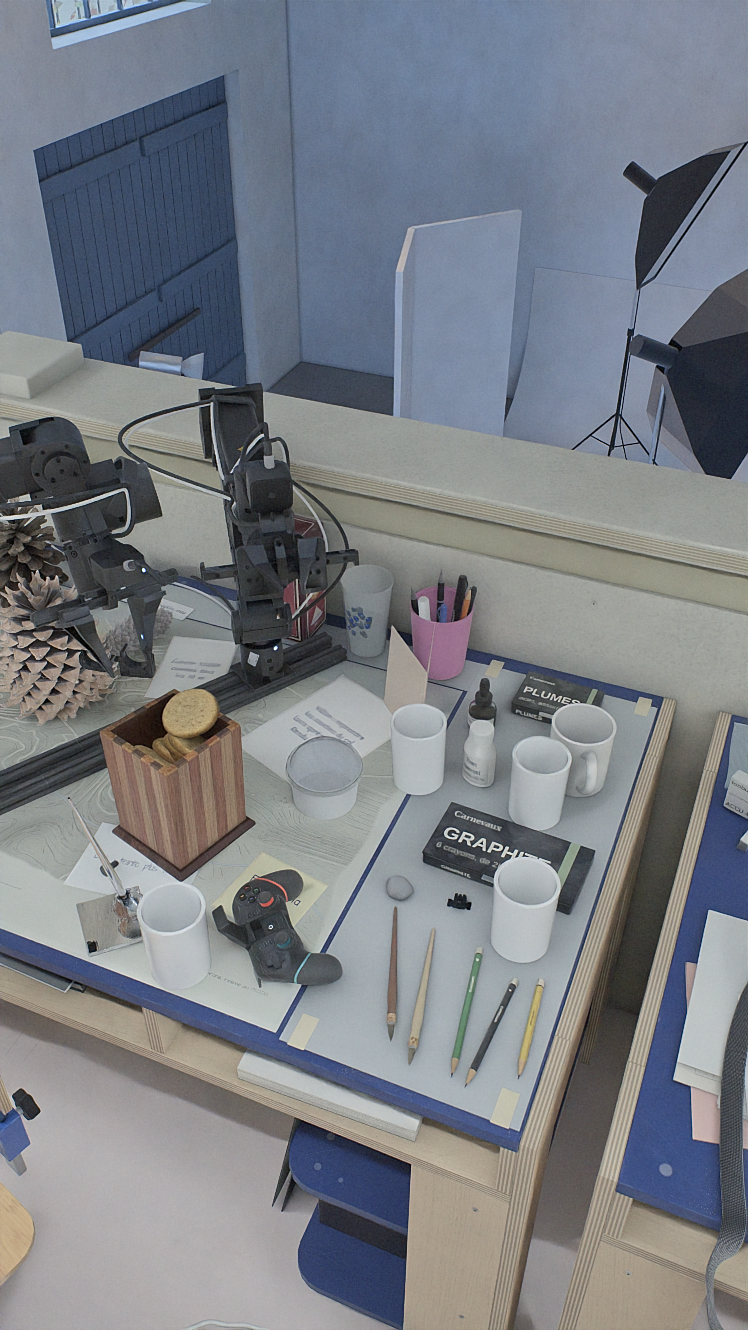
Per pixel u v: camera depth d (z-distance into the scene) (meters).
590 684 1.620
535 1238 1.742
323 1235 1.618
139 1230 1.750
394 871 1.339
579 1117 1.900
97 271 8.839
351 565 1.689
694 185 8.476
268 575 1.140
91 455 1.773
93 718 1.558
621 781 1.461
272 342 11.665
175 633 1.714
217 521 1.743
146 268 9.458
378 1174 1.395
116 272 9.076
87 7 8.181
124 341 9.418
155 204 9.353
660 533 1.438
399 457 1.599
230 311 10.979
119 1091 1.935
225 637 1.706
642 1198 1.044
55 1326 1.642
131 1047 1.281
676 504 1.496
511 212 8.852
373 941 1.258
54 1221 1.761
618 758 1.496
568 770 1.345
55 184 8.066
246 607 1.492
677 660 1.559
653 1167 1.056
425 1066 1.136
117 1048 2.000
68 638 1.508
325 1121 1.202
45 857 1.356
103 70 8.087
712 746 1.517
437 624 1.549
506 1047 1.154
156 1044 1.256
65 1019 1.306
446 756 1.498
